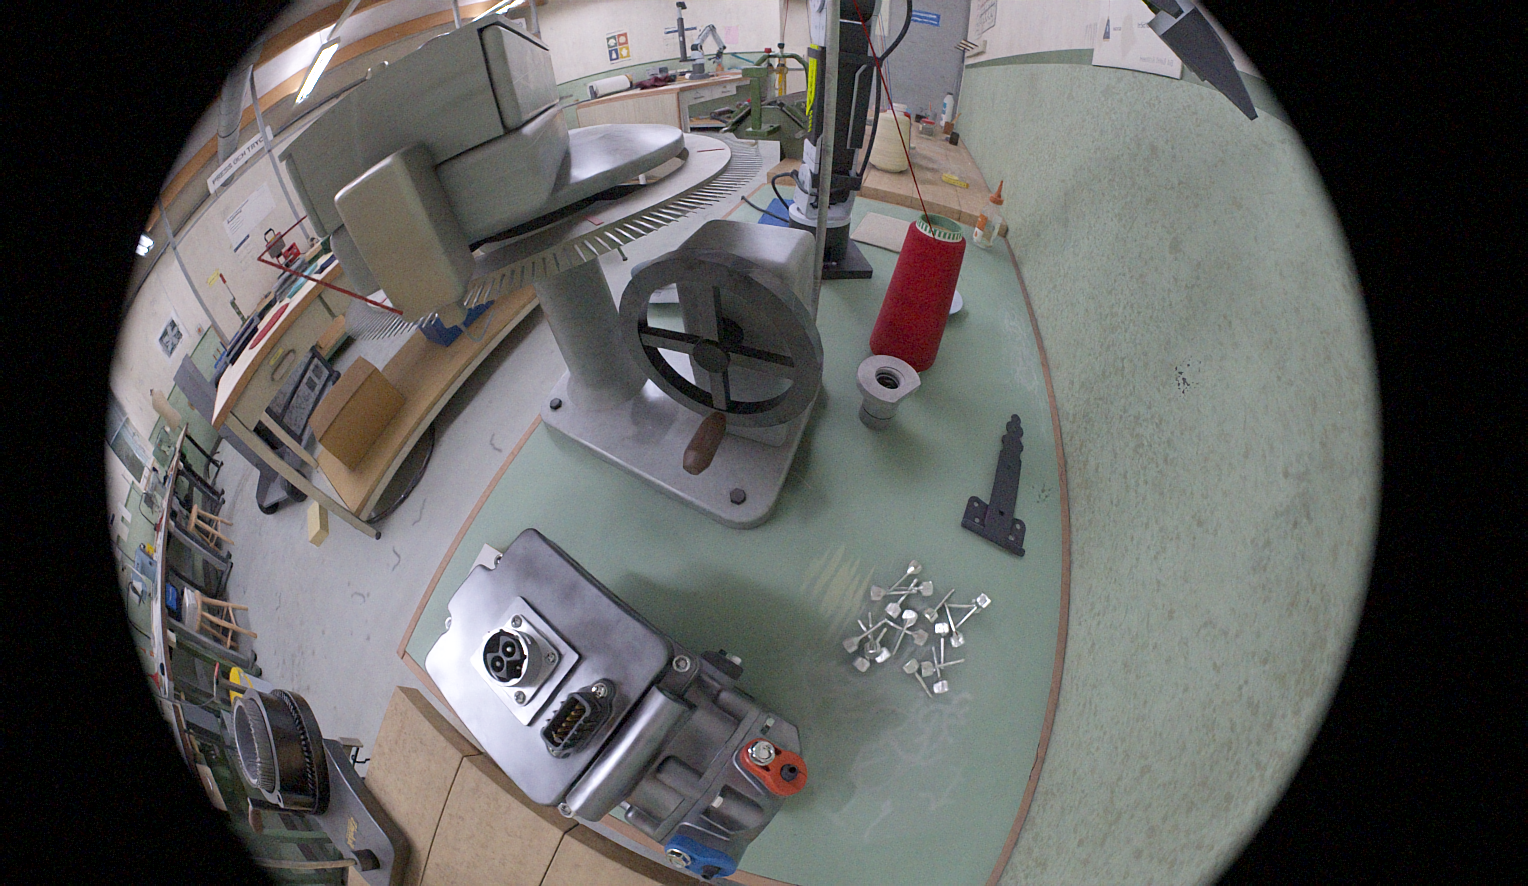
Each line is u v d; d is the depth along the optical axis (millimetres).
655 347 254
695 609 286
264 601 829
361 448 1091
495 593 165
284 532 1069
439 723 243
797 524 323
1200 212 114
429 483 1224
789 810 197
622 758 117
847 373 418
